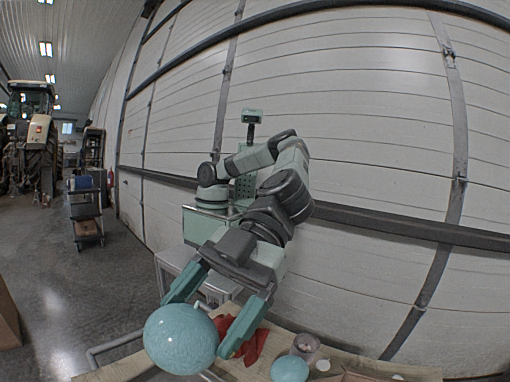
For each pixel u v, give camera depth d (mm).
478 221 405
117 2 2148
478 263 384
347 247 761
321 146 812
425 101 522
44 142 2556
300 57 826
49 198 2527
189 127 1357
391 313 623
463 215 454
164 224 1667
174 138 1482
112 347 233
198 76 1300
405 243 614
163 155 1609
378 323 655
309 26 768
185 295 188
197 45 1213
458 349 333
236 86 1076
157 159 1688
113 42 3906
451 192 489
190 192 1372
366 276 707
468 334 325
